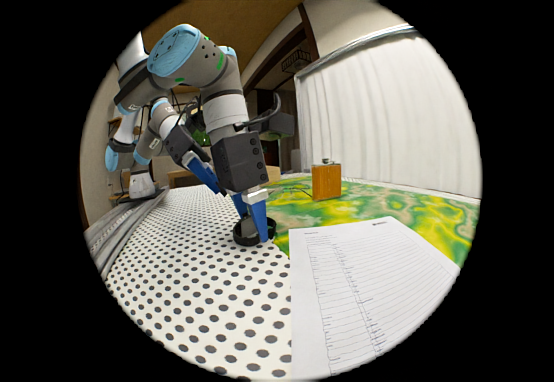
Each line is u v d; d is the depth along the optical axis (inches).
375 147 24.78
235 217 13.70
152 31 21.89
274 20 44.18
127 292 2.67
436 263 3.57
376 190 18.93
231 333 2.93
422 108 14.27
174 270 5.80
